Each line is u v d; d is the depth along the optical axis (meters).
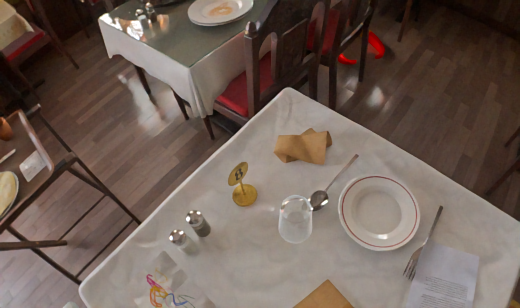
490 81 1.933
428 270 0.573
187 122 1.830
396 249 0.606
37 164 0.799
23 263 1.339
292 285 0.580
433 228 0.610
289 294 0.570
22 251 1.379
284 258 0.613
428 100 1.839
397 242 0.598
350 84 1.942
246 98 1.262
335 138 0.777
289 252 0.619
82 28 2.669
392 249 0.589
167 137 1.773
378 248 0.593
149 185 1.592
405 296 0.549
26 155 0.829
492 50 2.148
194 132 1.782
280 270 0.599
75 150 1.765
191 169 1.637
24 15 2.115
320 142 0.743
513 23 2.172
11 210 0.715
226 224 0.662
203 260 0.617
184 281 0.592
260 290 0.577
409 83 1.932
